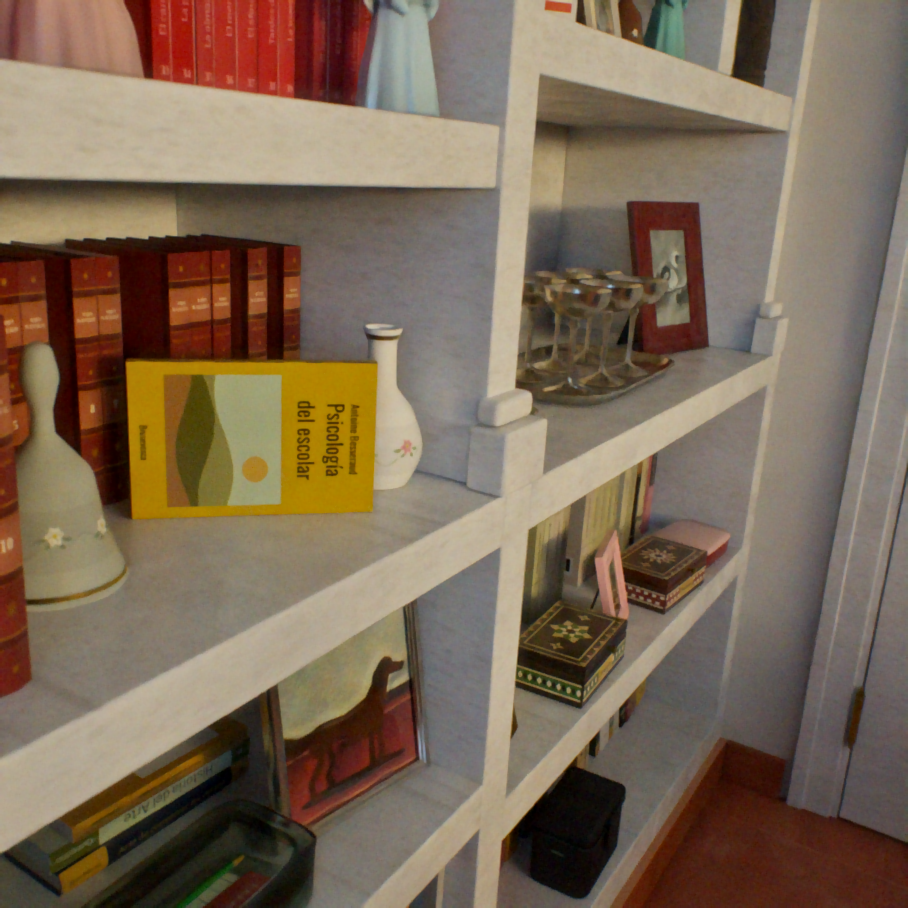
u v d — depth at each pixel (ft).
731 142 4.740
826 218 4.731
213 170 1.594
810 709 5.244
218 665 1.703
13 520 1.460
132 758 1.569
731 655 5.436
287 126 1.721
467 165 2.253
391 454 2.467
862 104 4.543
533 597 4.113
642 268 4.534
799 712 5.340
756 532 5.258
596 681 3.613
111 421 2.284
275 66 2.189
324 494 2.335
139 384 2.158
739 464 5.056
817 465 5.003
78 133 1.369
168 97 1.489
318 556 2.097
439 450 2.652
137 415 2.177
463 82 2.375
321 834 2.551
